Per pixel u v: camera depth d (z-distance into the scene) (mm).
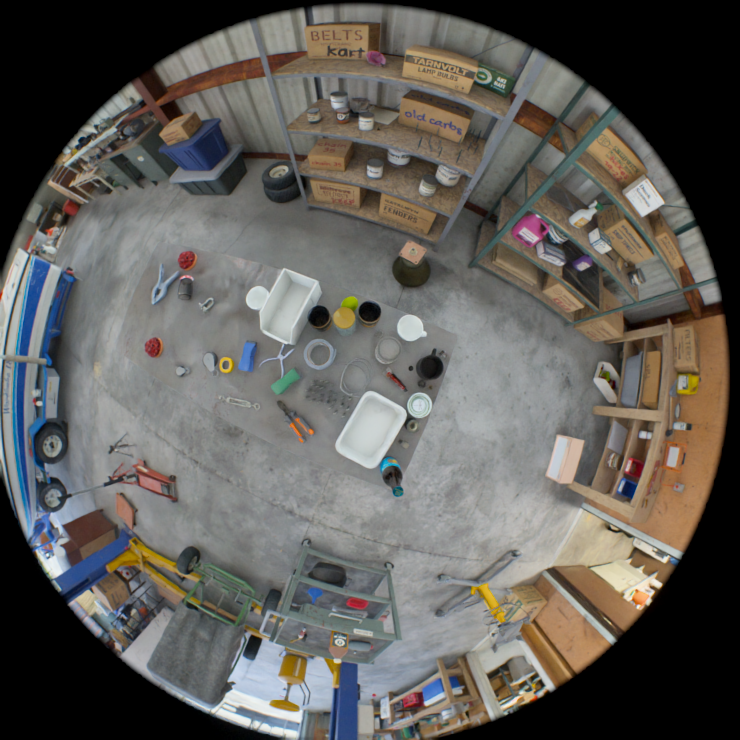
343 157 1165
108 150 894
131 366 1758
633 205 437
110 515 1689
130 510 1601
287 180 1546
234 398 899
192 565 1537
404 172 1301
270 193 1664
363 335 916
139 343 919
